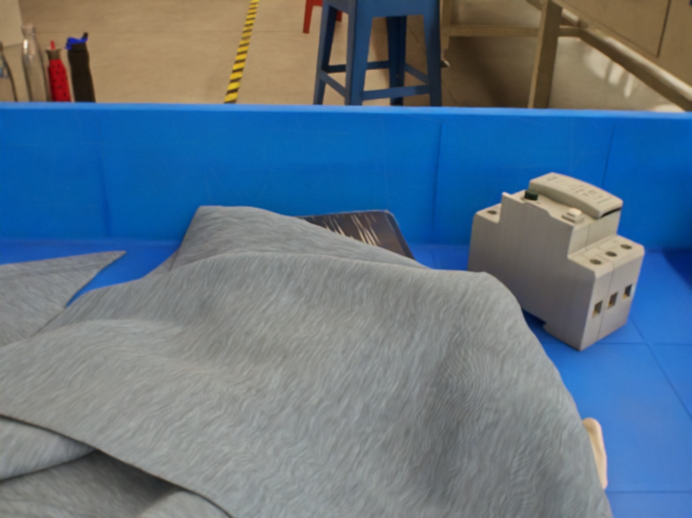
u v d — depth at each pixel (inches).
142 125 16.66
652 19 40.16
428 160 17.10
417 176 17.30
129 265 17.19
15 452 9.52
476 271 16.22
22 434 9.80
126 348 11.80
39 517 9.10
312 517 9.80
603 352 14.53
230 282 13.56
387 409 11.29
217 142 16.87
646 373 13.96
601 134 16.78
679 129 16.71
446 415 10.78
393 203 17.64
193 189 17.46
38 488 9.51
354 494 10.49
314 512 9.89
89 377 10.92
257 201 17.61
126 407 10.13
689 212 17.76
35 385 10.82
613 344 14.77
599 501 9.50
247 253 13.95
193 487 9.03
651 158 17.07
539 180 15.31
